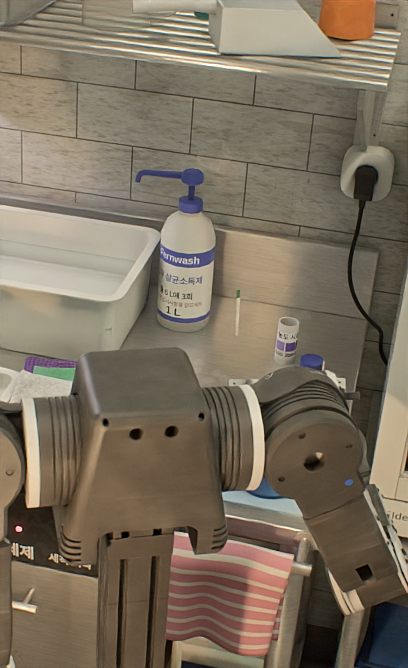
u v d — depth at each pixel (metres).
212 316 1.900
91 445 0.929
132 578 1.048
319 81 1.437
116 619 1.071
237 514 1.436
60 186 1.954
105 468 0.939
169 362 1.000
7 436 0.933
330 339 1.858
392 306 1.924
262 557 1.371
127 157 1.900
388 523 1.151
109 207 1.953
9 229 1.931
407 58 1.717
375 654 1.897
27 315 1.708
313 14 1.716
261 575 1.368
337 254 1.878
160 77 1.819
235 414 0.988
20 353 1.750
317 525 1.066
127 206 1.944
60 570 1.577
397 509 1.612
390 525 1.155
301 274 1.911
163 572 1.053
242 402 0.995
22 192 1.976
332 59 1.501
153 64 1.811
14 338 1.736
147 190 1.921
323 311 1.935
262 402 1.012
